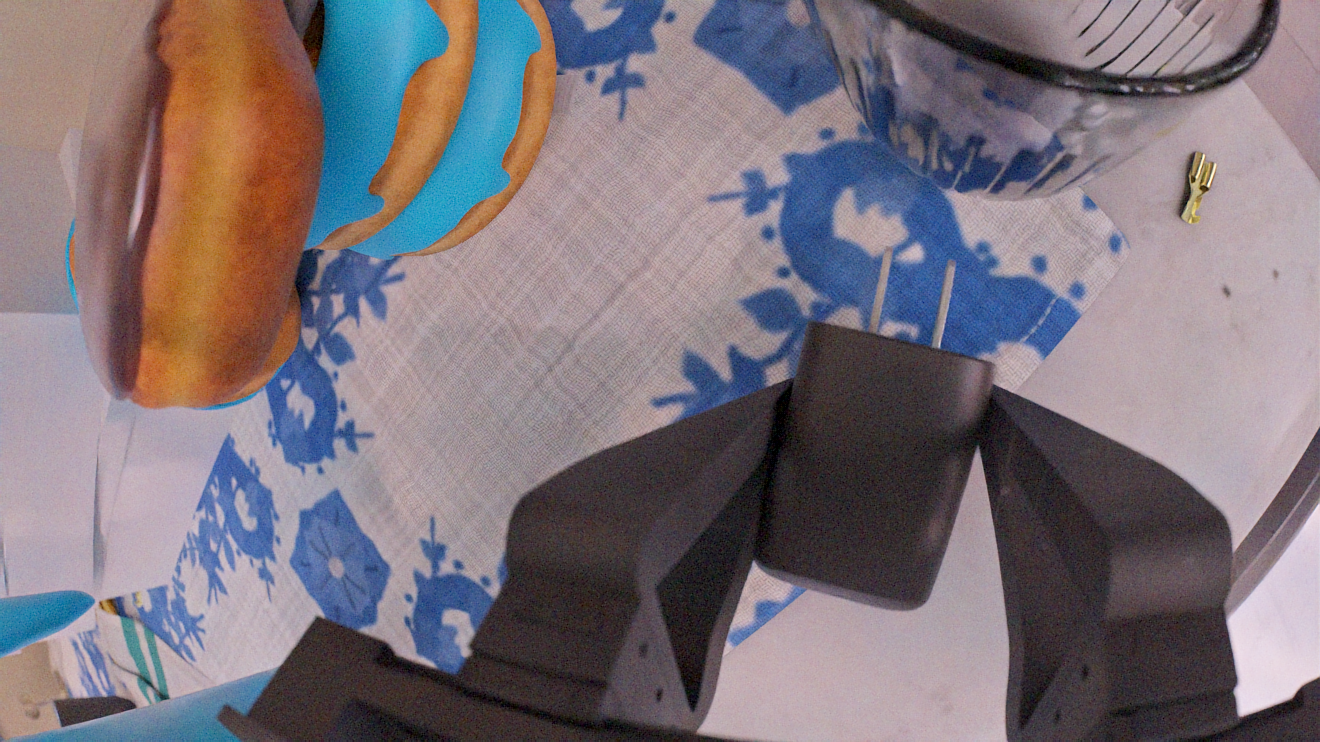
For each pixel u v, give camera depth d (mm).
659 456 98
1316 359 105
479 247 187
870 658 150
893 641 149
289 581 223
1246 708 169
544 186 180
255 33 72
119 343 68
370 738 69
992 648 139
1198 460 121
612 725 65
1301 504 176
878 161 149
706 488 93
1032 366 137
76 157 198
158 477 213
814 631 156
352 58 105
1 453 124
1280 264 110
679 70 166
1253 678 170
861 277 151
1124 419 129
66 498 160
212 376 84
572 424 177
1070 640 82
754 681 161
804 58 155
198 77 61
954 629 143
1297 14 609
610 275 173
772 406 124
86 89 279
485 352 186
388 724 70
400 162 124
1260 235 113
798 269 156
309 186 80
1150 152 125
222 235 70
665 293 168
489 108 145
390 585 202
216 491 241
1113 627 55
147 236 62
